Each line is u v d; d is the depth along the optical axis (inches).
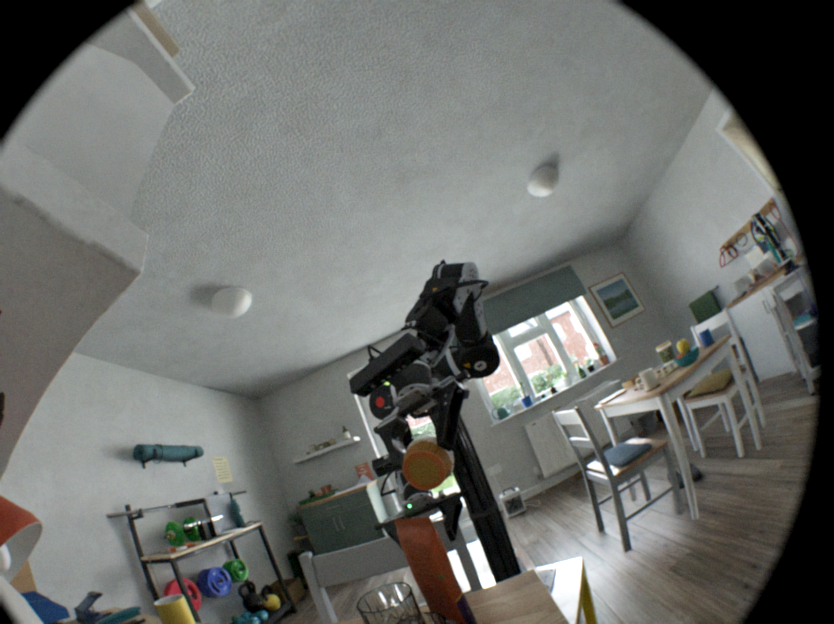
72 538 33.17
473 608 13.04
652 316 101.75
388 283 89.09
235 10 13.40
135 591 40.89
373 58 26.18
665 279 90.62
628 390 55.41
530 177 59.55
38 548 23.94
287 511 122.05
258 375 115.46
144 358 70.28
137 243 4.92
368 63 26.85
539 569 26.97
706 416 59.56
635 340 102.56
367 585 79.51
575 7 14.61
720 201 43.14
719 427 47.50
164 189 33.21
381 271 81.67
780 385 30.51
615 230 100.19
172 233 41.73
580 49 23.33
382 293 93.52
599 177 62.81
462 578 62.98
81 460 44.33
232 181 38.64
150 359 72.23
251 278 63.46
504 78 31.81
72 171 3.30
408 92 33.21
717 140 30.06
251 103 27.43
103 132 4.18
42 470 32.79
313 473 125.49
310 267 68.74
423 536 11.92
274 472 127.63
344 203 53.55
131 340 60.74
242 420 121.59
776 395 30.17
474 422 114.47
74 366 50.02
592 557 42.89
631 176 63.33
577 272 115.99
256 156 36.30
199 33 14.33
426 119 39.20
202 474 84.78
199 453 80.02
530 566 53.47
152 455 62.14
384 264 78.95
